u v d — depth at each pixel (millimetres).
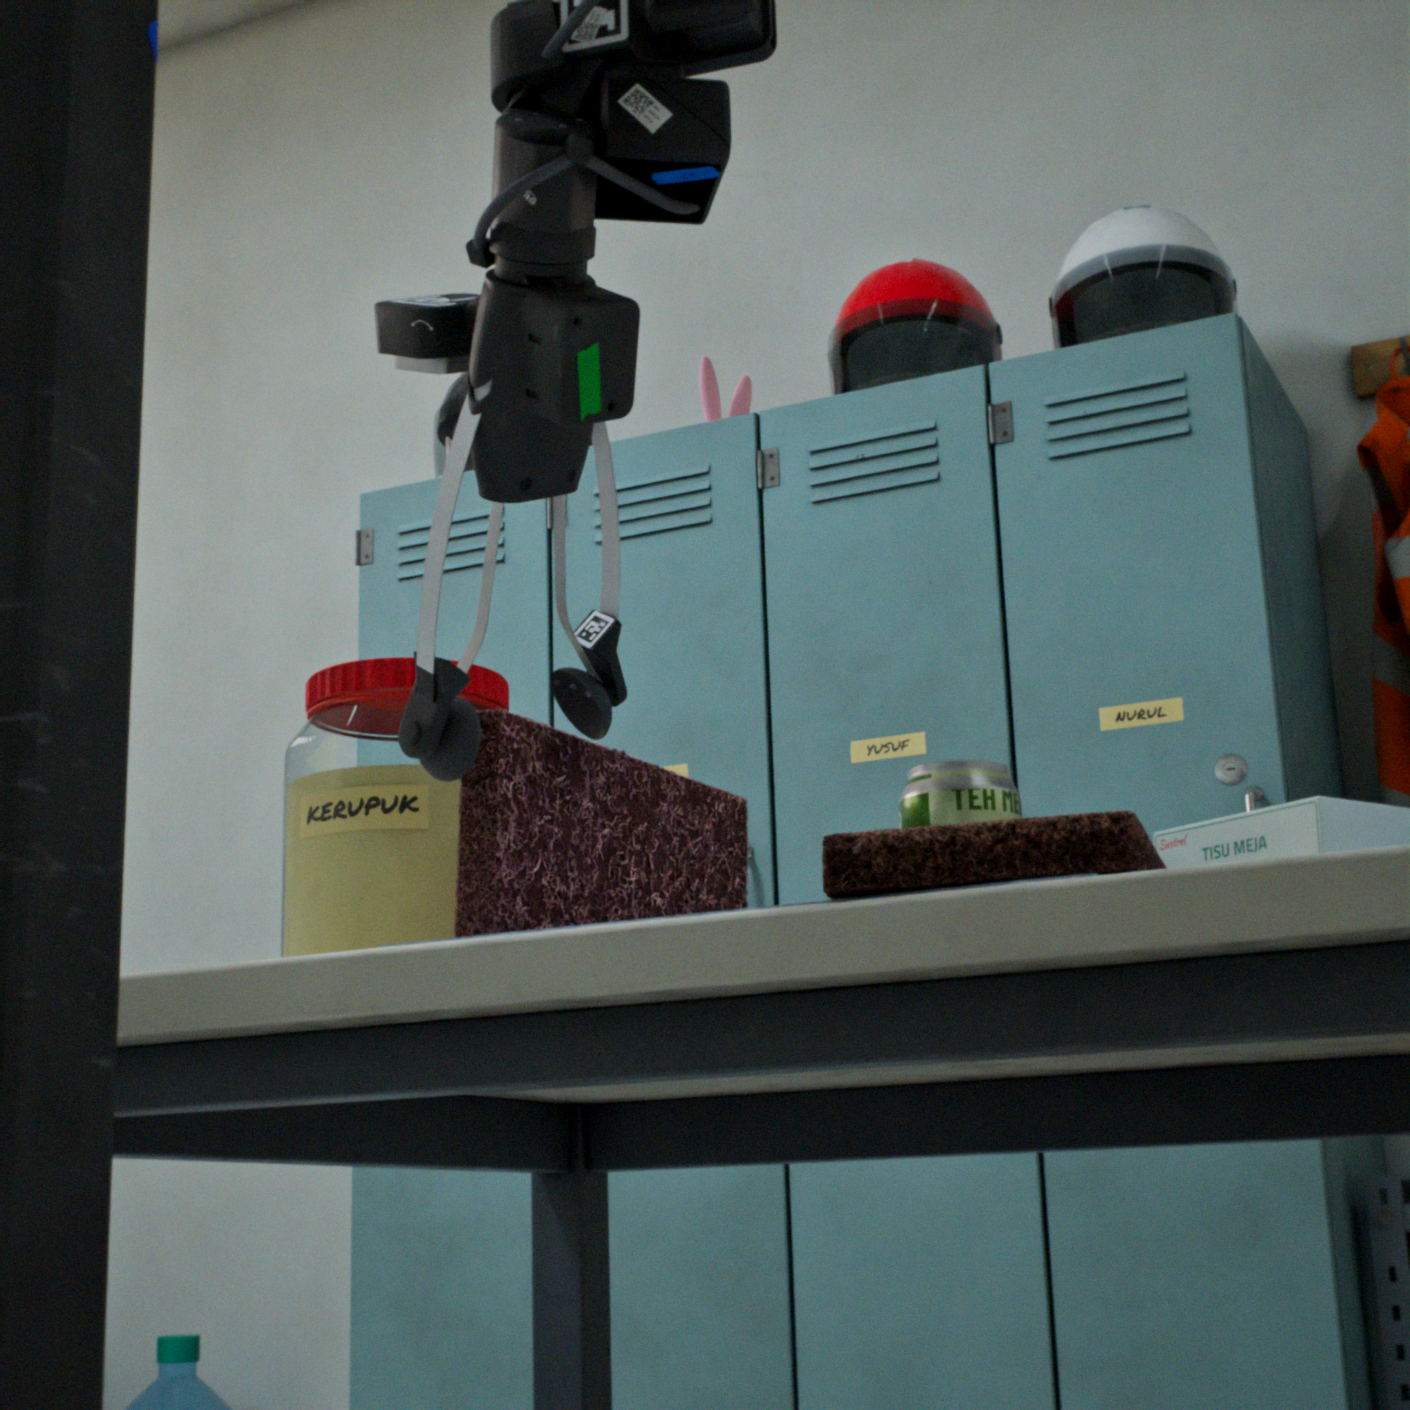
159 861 3498
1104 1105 1286
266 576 3530
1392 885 707
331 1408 3133
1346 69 2894
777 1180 2455
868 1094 1353
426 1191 2655
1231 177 2933
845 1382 2368
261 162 3739
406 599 2868
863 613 2564
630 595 2714
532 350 903
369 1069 907
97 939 435
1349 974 739
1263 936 724
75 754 435
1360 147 2861
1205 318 2456
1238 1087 1254
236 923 3402
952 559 2528
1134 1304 2249
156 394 3728
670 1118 1410
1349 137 2871
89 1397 416
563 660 2737
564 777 1026
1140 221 2601
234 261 3716
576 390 898
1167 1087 1272
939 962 772
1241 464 2398
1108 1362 2248
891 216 3156
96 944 434
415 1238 2647
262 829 3420
